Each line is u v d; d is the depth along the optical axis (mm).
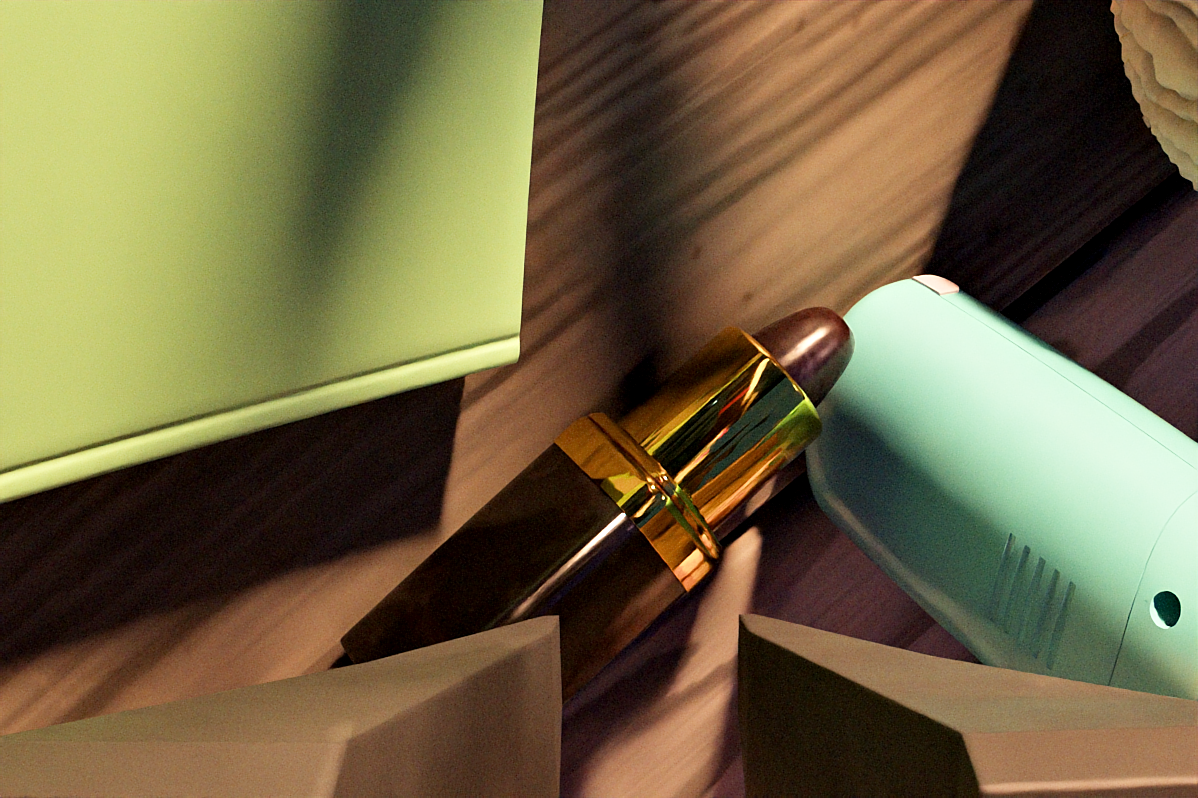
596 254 200
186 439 161
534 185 188
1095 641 204
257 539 186
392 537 200
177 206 147
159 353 154
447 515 205
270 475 183
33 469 150
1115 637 202
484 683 126
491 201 172
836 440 231
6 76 129
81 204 140
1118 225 272
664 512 200
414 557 204
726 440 206
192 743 90
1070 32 235
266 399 166
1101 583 202
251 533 185
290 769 89
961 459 215
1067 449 207
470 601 196
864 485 229
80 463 154
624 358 211
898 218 232
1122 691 118
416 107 160
